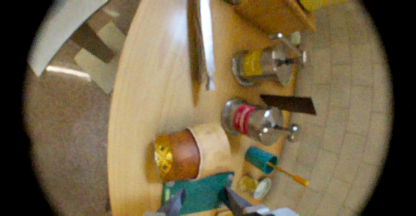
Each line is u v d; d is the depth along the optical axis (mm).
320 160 334
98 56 648
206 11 219
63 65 681
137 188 249
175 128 277
